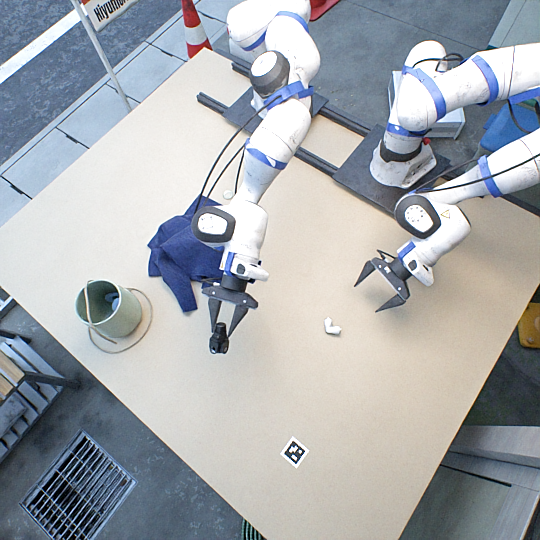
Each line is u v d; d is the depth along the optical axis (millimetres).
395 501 919
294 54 914
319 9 2859
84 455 1758
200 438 1002
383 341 1073
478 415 1718
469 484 1119
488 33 2671
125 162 1385
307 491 939
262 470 964
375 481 938
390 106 2462
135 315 1074
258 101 1343
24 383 1783
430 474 937
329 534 901
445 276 1137
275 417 1012
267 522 918
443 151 2301
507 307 1088
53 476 1747
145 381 1070
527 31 2087
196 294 1164
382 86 2539
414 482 932
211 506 1642
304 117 870
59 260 1241
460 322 1080
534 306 1863
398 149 1096
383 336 1078
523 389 1749
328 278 1158
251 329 1110
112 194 1332
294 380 1046
